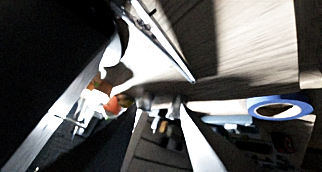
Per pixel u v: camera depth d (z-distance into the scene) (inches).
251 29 3.18
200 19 3.54
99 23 4.75
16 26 2.63
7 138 2.17
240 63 4.41
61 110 4.39
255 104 8.38
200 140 2.18
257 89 5.27
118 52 6.35
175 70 6.44
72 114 92.45
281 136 12.45
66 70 3.29
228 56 4.36
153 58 6.19
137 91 11.26
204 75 5.92
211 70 5.41
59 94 3.07
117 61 7.26
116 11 3.68
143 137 21.53
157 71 7.14
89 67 4.34
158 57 5.98
